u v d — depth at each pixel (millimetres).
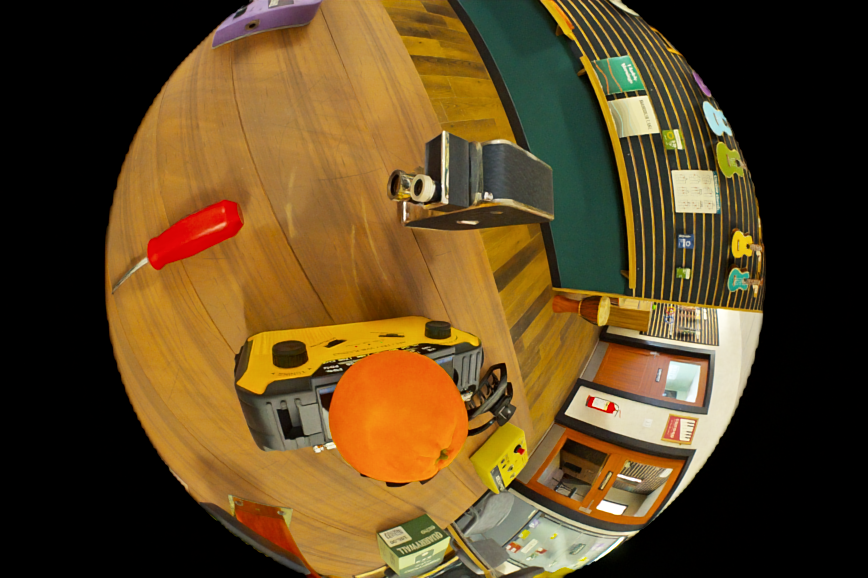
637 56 596
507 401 256
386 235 214
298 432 87
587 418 2293
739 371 947
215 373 128
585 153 1270
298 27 126
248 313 147
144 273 87
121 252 64
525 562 905
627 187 1088
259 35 104
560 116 1248
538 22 883
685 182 821
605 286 1622
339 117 175
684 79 409
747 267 531
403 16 923
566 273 1860
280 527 118
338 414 70
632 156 1039
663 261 1155
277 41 120
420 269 239
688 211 880
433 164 125
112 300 50
